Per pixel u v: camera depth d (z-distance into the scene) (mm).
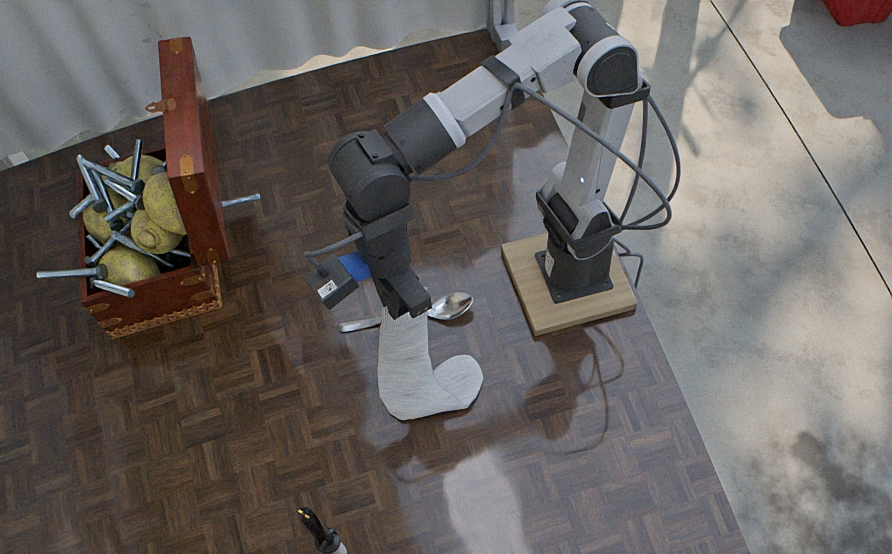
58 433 1027
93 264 984
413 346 1000
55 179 1141
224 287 1092
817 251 2187
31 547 984
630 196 902
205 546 993
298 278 1099
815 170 2269
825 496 1989
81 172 1027
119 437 1028
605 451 1044
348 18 1161
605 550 1010
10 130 1110
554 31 665
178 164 827
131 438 1028
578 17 672
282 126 1174
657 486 1034
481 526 1012
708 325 2105
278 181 1144
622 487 1032
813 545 1954
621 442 1048
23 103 1057
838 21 2444
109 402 1041
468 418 1050
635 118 2292
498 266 1113
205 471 1019
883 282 2170
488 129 1181
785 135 2301
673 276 2142
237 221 1123
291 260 1107
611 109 772
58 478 1010
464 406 1039
